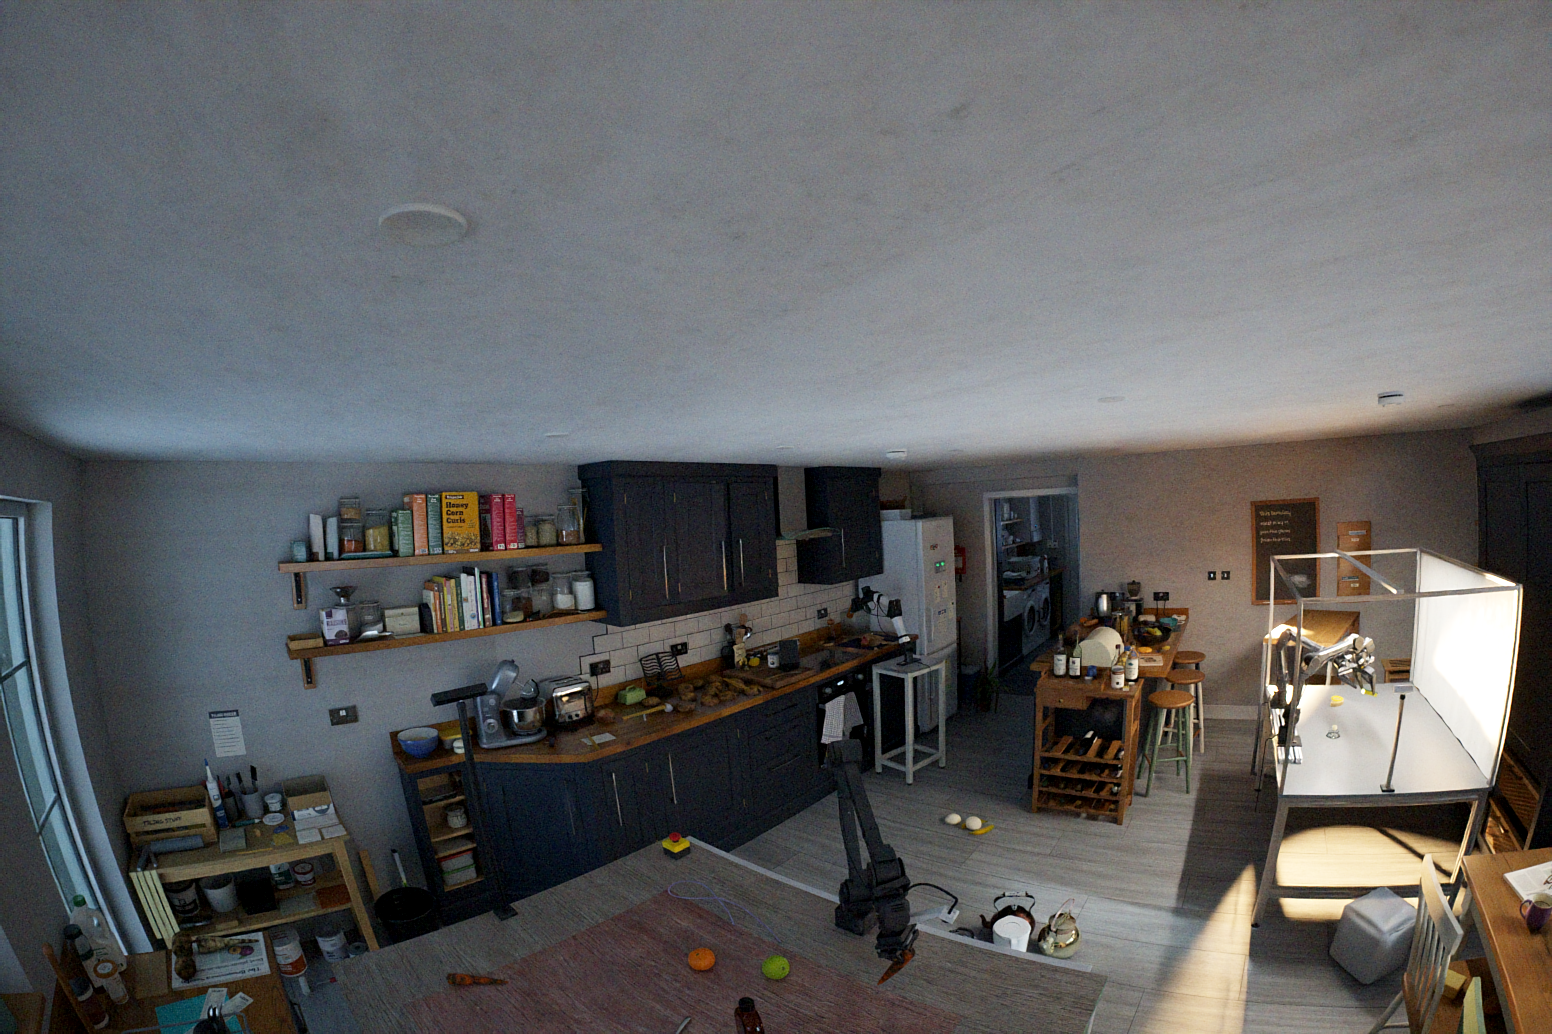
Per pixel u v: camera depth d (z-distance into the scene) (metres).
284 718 1.997
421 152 0.373
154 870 1.097
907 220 0.590
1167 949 1.889
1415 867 1.702
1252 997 1.432
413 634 2.453
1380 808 2.310
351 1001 0.886
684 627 3.917
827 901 1.585
